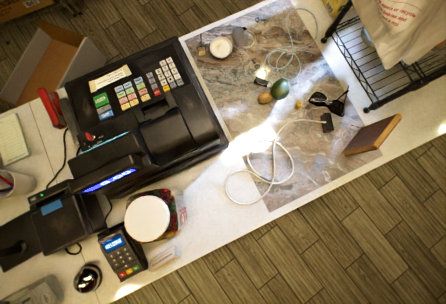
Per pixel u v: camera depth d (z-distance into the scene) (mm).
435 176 1763
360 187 1748
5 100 1767
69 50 1932
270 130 880
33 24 1978
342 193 1740
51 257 803
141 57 786
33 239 803
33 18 1841
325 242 1681
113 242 739
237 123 884
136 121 677
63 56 1923
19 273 794
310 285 1632
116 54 1931
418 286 1632
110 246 739
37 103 898
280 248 1674
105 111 729
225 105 897
